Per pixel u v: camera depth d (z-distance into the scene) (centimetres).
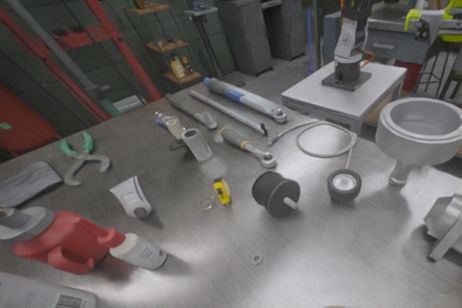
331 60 146.8
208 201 38.4
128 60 205.6
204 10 211.7
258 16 252.5
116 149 51.7
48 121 187.6
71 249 28.5
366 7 56.5
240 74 305.5
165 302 27.5
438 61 282.5
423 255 29.0
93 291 29.2
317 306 25.9
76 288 29.6
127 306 27.6
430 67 271.8
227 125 55.2
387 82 71.8
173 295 28.0
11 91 180.7
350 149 44.5
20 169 49.3
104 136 56.2
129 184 40.5
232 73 310.4
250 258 30.6
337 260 29.5
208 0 249.0
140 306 27.4
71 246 28.4
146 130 56.6
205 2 247.9
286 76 288.0
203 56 274.4
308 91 71.8
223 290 28.0
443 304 25.0
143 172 45.2
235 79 281.7
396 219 33.0
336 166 41.9
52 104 200.9
